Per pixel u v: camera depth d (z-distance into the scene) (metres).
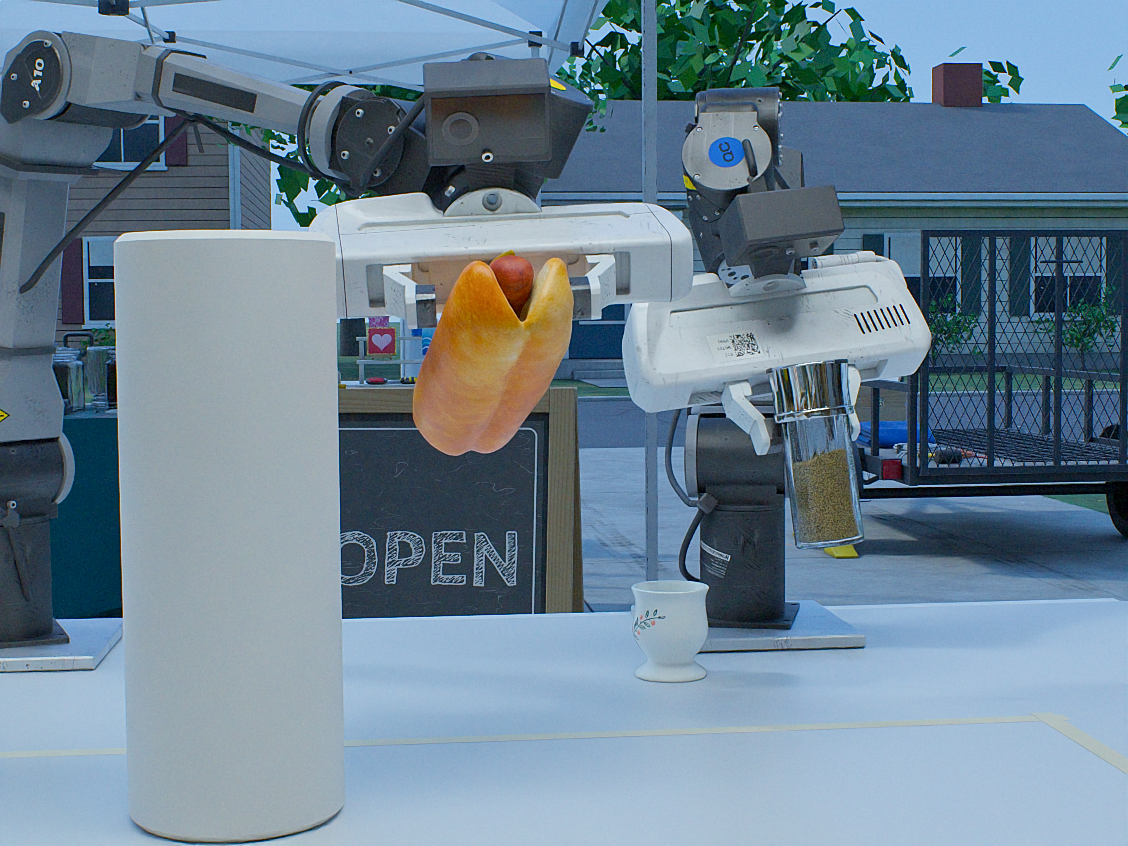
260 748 0.776
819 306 1.112
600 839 0.780
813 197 1.055
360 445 3.084
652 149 3.795
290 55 6.445
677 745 0.948
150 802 0.785
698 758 0.920
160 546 0.771
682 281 0.872
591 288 0.821
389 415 3.089
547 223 0.891
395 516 3.054
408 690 1.092
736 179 1.074
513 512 3.035
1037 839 0.773
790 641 1.209
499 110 0.884
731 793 0.852
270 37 6.432
